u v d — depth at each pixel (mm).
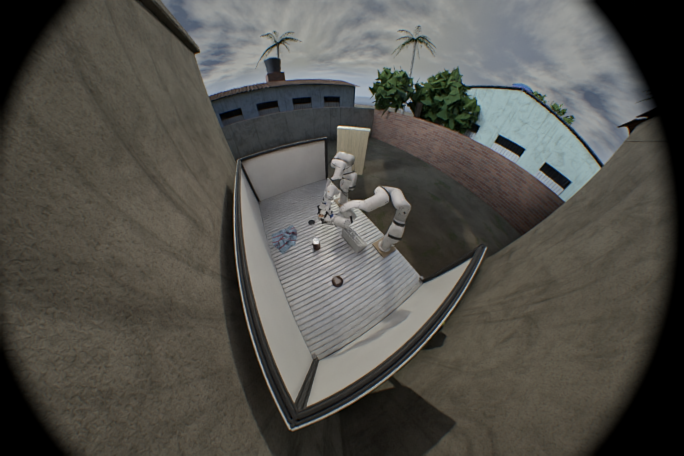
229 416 154
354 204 813
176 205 376
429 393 509
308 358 595
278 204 1591
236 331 441
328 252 1171
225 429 115
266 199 1665
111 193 120
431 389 532
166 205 320
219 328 361
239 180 854
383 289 950
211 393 169
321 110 4360
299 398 259
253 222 974
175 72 319
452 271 626
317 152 1555
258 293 504
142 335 113
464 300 1331
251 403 246
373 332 668
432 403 416
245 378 311
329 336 756
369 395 832
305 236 1287
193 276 362
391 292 931
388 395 717
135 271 157
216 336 325
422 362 893
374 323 798
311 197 1660
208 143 806
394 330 506
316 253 1166
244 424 164
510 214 2240
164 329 171
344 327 792
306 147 1437
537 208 1501
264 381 382
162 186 310
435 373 656
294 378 338
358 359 427
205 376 192
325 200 1156
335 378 352
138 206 202
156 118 261
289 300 911
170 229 319
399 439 282
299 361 471
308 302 905
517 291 618
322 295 938
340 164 1075
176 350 169
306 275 1039
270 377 233
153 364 100
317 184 1855
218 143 1052
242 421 168
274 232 1317
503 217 2457
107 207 110
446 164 3651
